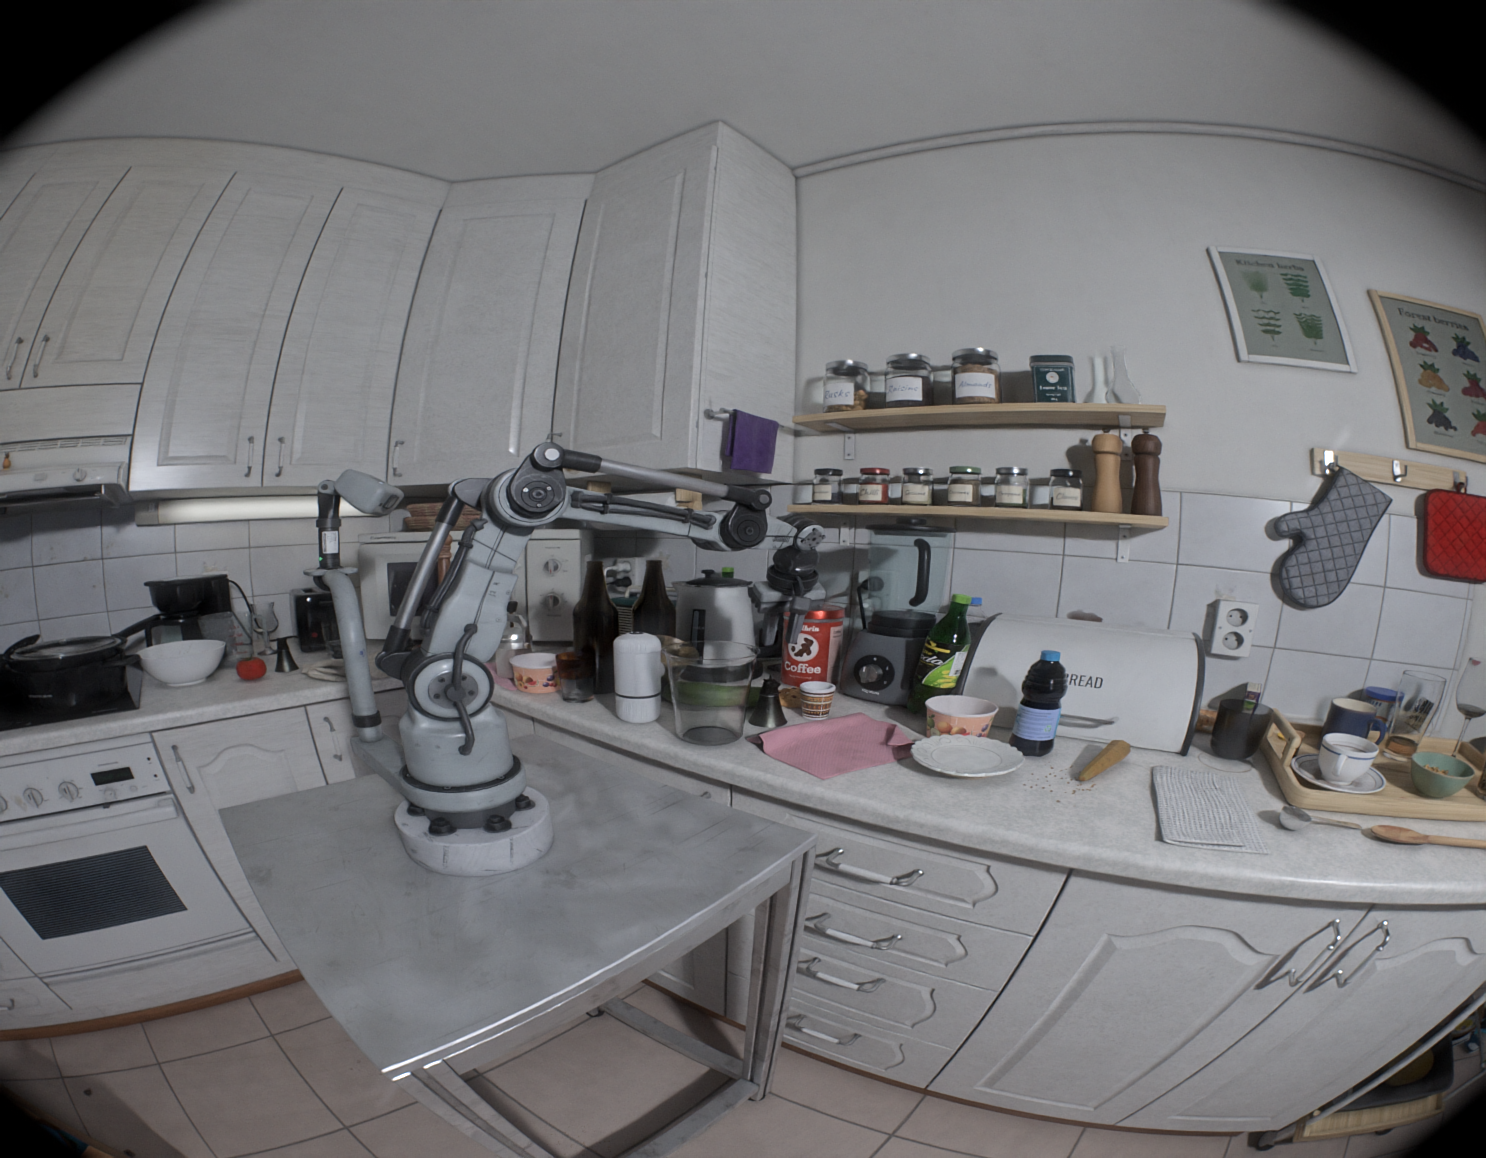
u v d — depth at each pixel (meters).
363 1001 0.227
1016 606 1.007
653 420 1.004
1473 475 0.419
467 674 0.416
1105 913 0.429
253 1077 0.414
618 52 0.486
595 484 1.214
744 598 1.021
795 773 0.618
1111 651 0.725
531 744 0.738
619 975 0.323
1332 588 0.631
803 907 0.536
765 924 0.531
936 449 1.049
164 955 0.513
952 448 1.030
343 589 0.512
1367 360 0.507
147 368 0.616
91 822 0.457
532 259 1.062
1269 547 0.717
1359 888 0.250
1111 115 0.530
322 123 0.507
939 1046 0.550
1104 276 0.763
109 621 0.844
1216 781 0.509
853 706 0.880
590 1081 0.679
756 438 1.020
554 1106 0.589
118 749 0.548
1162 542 0.832
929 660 0.789
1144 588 0.864
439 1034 0.214
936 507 0.953
